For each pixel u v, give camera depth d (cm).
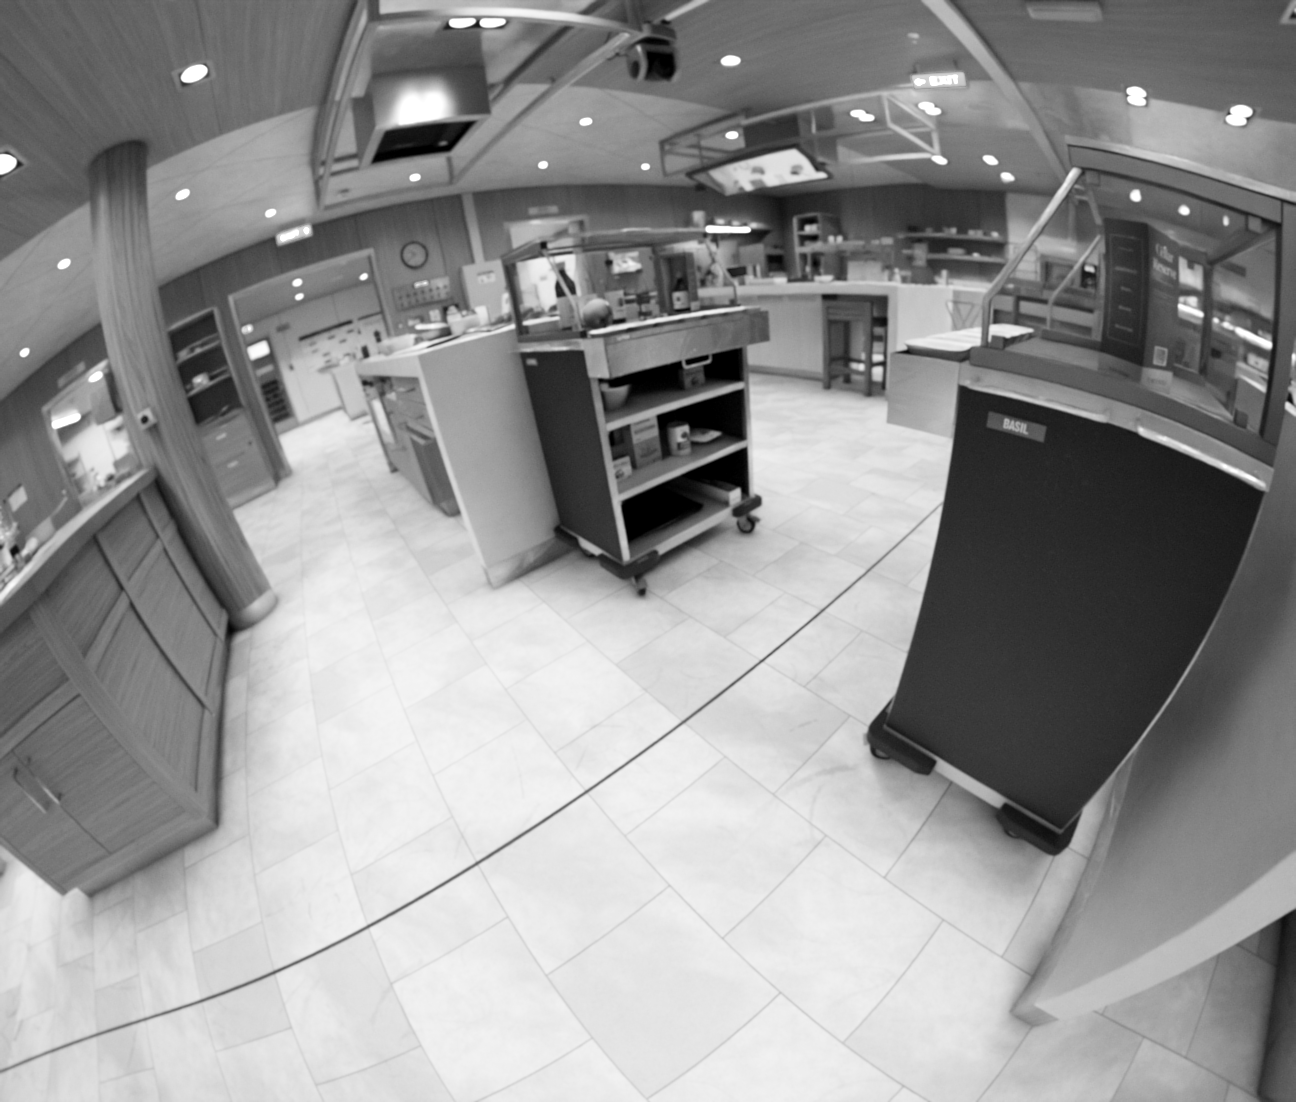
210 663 135.3
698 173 324.9
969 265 522.5
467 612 168.7
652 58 137.0
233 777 107.6
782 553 174.3
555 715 123.0
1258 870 11.4
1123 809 58.2
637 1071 51.3
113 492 110.4
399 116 141.8
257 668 153.4
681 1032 57.0
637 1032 57.6
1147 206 232.0
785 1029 54.7
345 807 100.7
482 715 125.4
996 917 60.9
